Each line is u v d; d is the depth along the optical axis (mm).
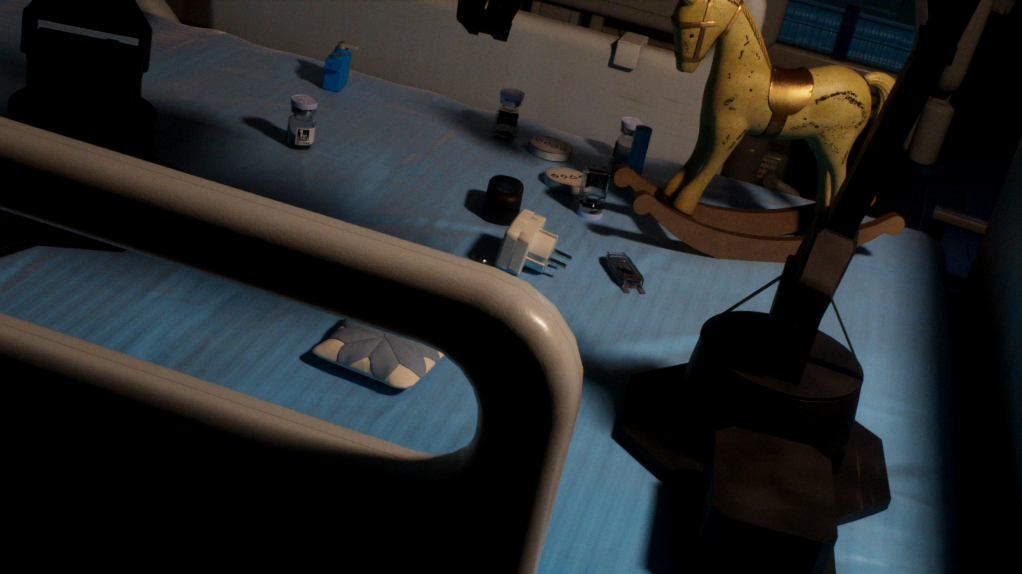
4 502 805
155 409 747
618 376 1068
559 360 665
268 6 1680
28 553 817
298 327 1040
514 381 669
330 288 678
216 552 771
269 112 1439
